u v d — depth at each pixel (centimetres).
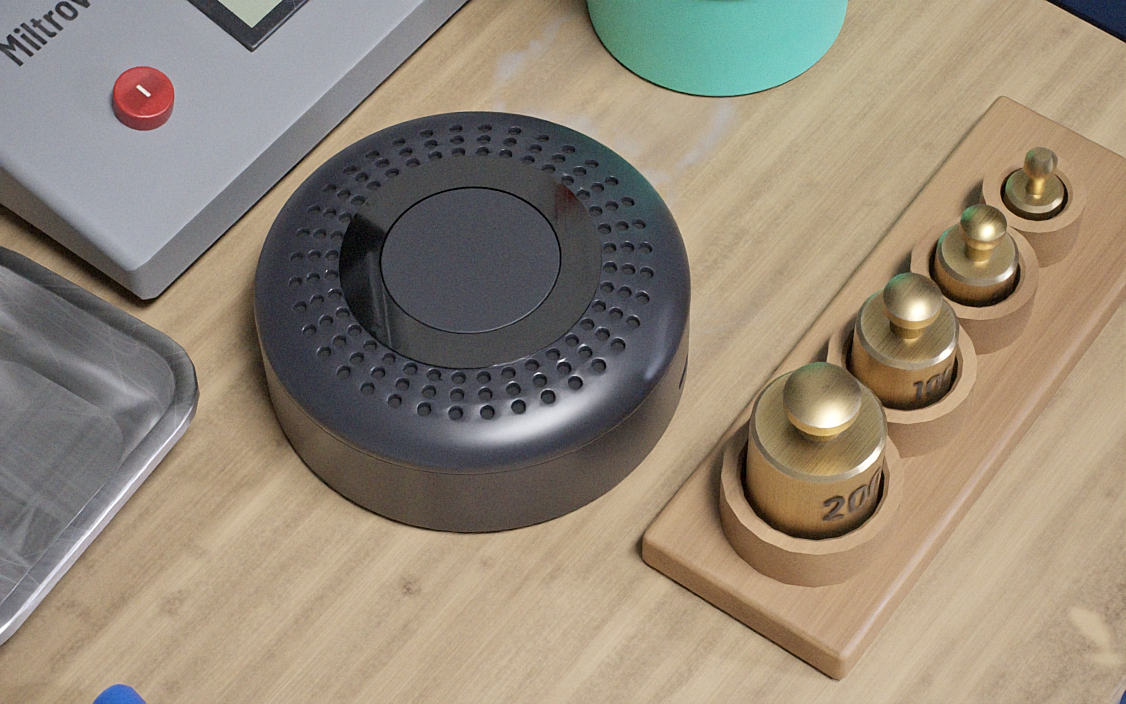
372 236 57.4
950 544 57.2
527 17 65.8
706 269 61.4
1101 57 64.8
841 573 55.0
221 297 61.1
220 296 61.2
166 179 60.0
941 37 65.2
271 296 57.1
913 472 56.8
